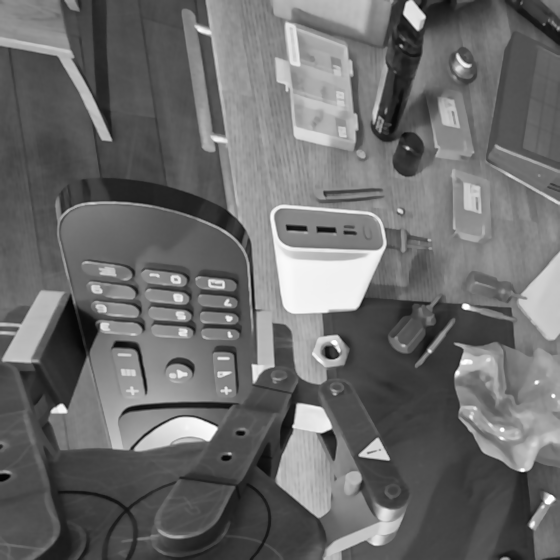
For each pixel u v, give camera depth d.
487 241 0.496
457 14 0.497
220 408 0.160
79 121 0.962
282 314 0.375
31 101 0.923
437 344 0.441
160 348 0.141
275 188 0.379
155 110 1.038
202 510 0.090
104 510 0.090
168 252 0.128
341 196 0.410
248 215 0.366
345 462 0.130
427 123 0.465
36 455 0.087
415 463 0.426
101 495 0.091
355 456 0.124
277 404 0.126
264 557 0.096
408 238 0.436
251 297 0.148
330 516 0.115
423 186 0.457
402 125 0.449
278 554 0.097
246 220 0.365
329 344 0.384
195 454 0.106
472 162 0.493
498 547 0.469
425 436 0.434
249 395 0.124
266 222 0.373
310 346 0.385
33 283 0.904
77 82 0.882
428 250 0.455
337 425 0.130
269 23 0.387
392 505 0.117
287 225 0.250
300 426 0.144
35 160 0.919
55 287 0.921
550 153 0.496
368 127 0.429
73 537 0.083
